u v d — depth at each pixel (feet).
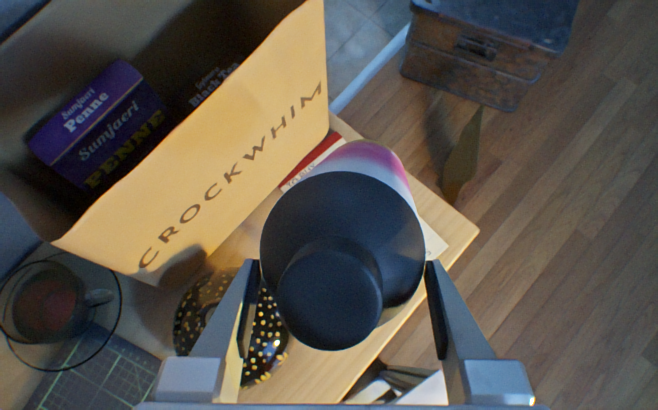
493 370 0.391
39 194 1.605
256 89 1.417
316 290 0.391
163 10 1.674
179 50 1.868
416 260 0.487
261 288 1.692
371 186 0.489
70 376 1.907
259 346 1.622
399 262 0.468
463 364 0.397
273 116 1.614
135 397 1.886
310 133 2.008
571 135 5.234
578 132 5.243
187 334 1.633
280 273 0.475
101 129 1.546
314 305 0.394
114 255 1.402
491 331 4.707
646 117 5.285
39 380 1.914
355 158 0.636
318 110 1.888
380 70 5.454
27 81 1.432
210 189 1.620
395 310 0.492
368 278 0.385
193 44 1.905
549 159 5.164
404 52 5.097
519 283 4.826
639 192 5.063
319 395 1.895
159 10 1.660
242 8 1.853
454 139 5.231
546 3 4.323
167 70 1.889
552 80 5.407
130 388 1.895
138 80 1.556
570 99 5.345
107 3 1.474
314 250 0.390
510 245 4.928
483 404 0.375
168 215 1.522
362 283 0.386
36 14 1.407
